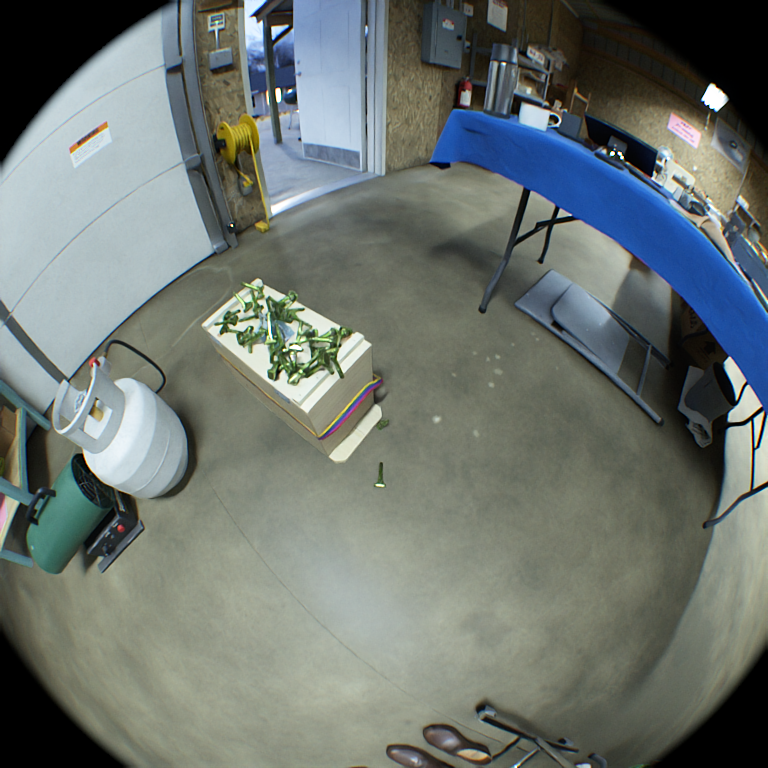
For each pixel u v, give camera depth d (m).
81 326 0.879
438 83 1.320
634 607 0.559
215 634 0.549
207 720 0.356
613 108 1.834
